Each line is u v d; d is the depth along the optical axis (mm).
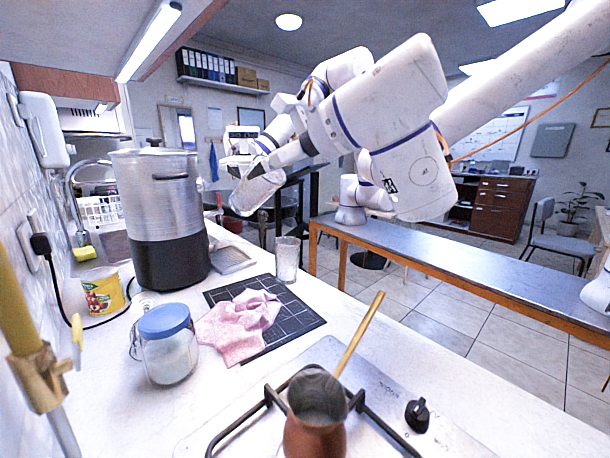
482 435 356
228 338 499
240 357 479
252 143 740
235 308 600
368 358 485
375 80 331
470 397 410
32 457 276
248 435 344
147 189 603
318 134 393
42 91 944
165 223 639
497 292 791
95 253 907
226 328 555
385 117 341
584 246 2223
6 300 222
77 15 377
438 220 4217
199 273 737
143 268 669
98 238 1110
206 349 505
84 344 516
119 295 623
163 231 643
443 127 471
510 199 3342
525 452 336
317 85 1040
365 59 944
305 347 511
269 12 2559
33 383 246
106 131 1461
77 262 878
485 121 480
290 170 3890
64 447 285
